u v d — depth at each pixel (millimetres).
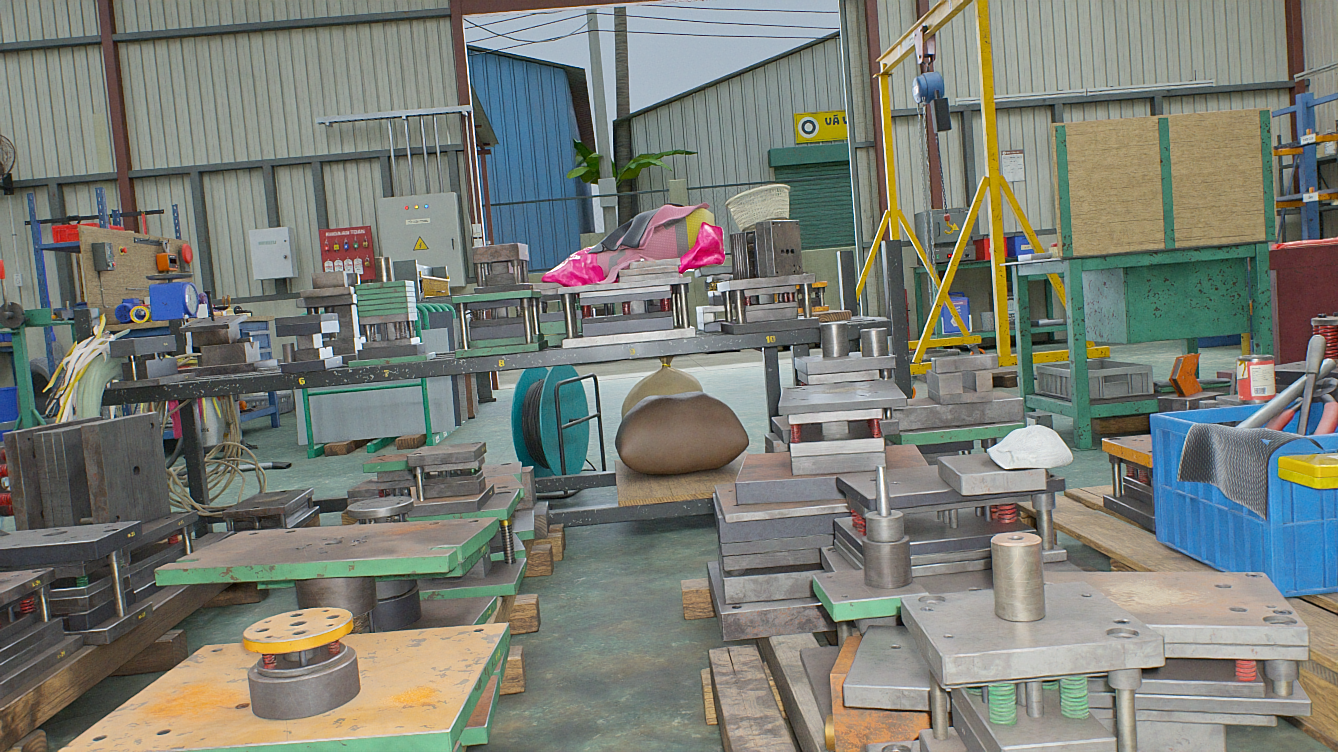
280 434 7113
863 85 9779
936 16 6444
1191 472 1822
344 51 9393
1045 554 1304
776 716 1352
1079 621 765
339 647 1155
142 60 9312
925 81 6659
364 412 5815
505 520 2195
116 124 9228
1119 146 3768
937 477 1372
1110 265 3804
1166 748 916
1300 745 1422
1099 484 3231
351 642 1360
